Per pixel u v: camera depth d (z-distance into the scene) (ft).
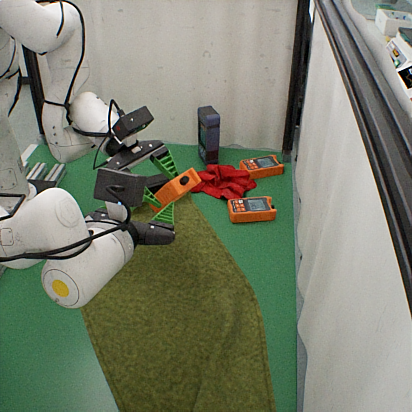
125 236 2.068
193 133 4.576
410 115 1.148
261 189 4.040
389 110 1.116
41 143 4.666
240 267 3.277
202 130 4.208
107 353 2.674
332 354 1.848
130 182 2.051
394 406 1.068
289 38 3.847
